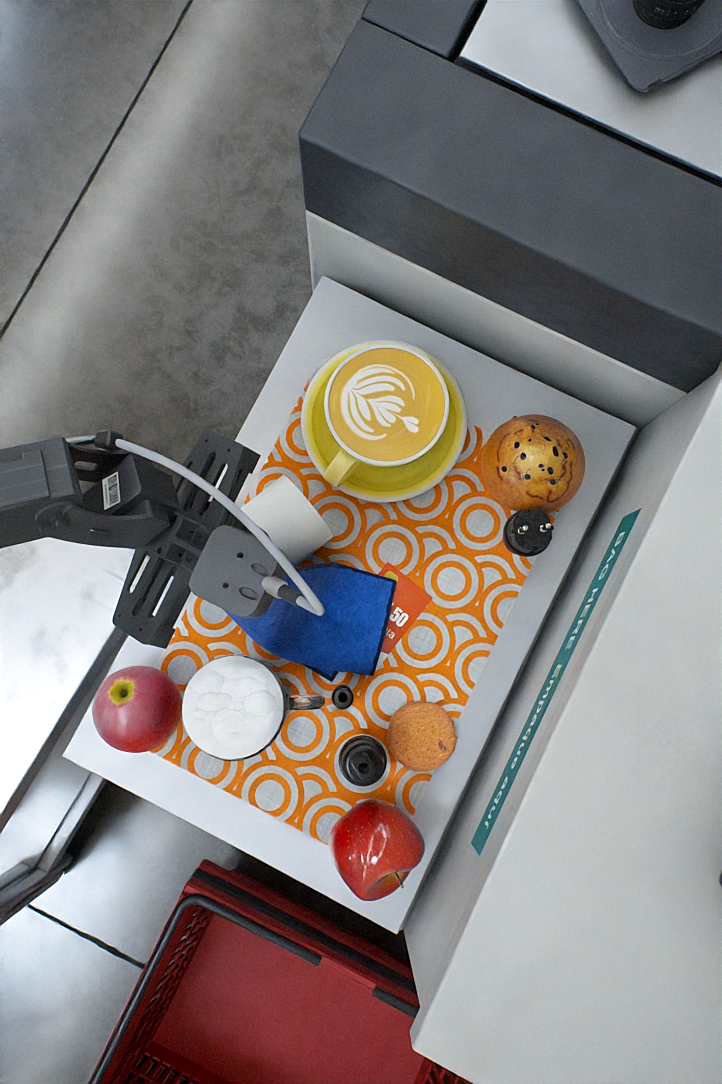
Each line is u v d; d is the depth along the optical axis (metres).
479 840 0.746
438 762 0.840
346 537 0.878
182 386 1.559
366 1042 1.328
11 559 0.939
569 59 0.733
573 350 0.844
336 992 1.336
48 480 0.547
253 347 1.570
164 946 1.117
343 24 1.651
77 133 1.618
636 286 0.708
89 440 0.597
